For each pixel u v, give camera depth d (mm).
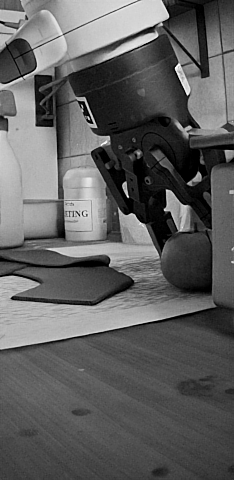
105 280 427
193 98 1013
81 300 351
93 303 347
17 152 1445
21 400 188
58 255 548
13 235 738
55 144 1499
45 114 1477
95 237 815
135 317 311
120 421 167
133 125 330
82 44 311
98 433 158
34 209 866
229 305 256
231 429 153
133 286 414
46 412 177
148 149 350
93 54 324
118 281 420
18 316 323
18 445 151
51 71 1492
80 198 812
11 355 246
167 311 322
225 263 257
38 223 869
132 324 294
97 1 299
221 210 259
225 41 920
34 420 170
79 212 813
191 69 1012
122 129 334
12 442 153
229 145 251
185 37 1020
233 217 252
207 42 964
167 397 185
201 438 149
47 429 162
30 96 1462
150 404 180
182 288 386
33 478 130
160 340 263
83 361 234
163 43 325
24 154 1455
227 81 925
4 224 731
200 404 176
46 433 159
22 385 205
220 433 151
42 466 137
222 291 259
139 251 649
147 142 357
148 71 319
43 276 458
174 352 241
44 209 874
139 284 421
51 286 407
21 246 768
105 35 305
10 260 522
